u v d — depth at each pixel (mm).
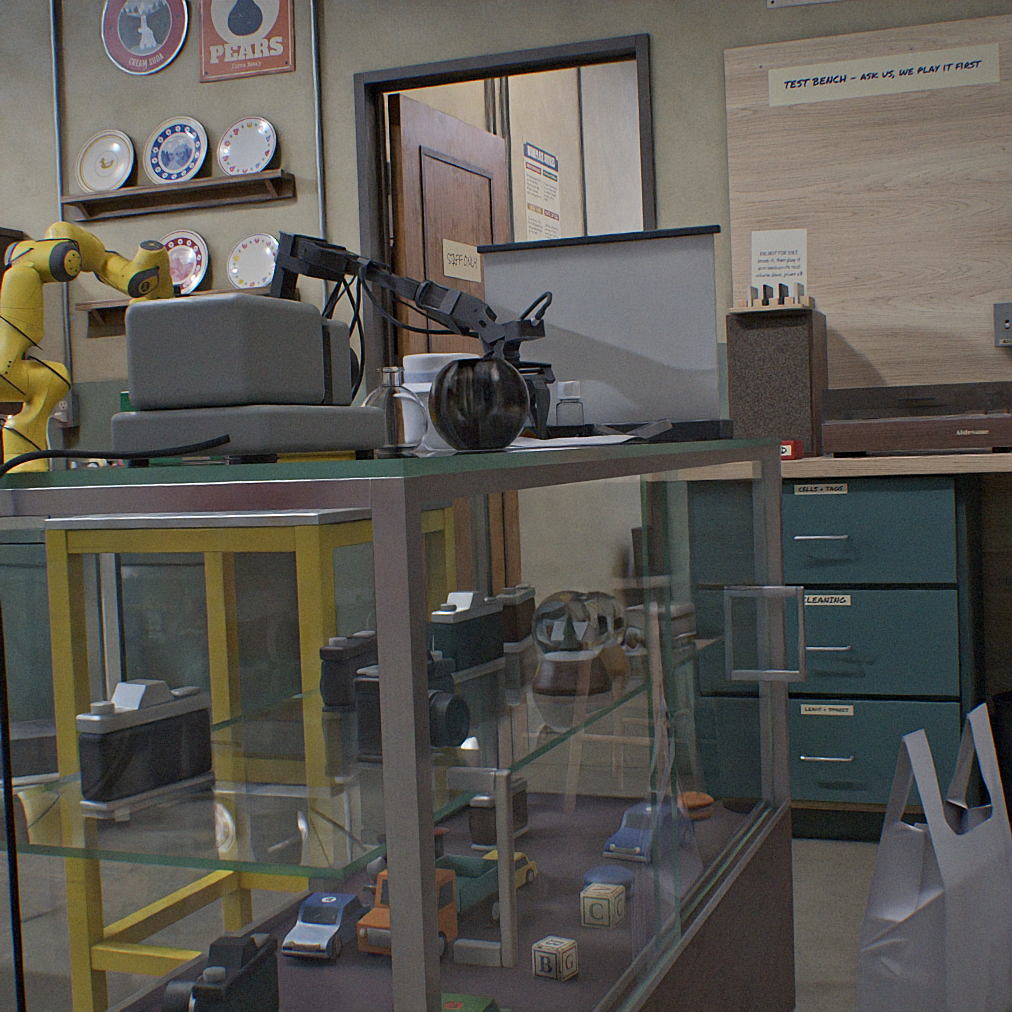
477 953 1047
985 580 3898
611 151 7642
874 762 3409
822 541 3426
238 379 1172
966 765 2469
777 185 4034
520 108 6376
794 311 3725
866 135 3943
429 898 1004
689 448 1710
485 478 1116
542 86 6652
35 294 3876
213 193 4683
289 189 4586
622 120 7847
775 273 4049
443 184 4887
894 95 3911
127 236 4826
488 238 5223
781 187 4031
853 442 3460
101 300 4875
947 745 3348
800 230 4018
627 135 7930
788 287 4038
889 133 3921
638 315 2214
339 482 998
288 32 4575
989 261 3848
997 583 3888
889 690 3389
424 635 1006
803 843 3486
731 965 1866
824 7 3998
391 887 1000
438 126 4860
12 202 4984
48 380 3928
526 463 1199
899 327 3939
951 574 3326
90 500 1071
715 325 2174
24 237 4973
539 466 1230
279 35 4586
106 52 4820
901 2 3926
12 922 1092
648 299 2207
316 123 4537
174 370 1191
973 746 2474
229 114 4668
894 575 3371
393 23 4452
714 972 1778
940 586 3358
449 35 4390
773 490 2231
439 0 4395
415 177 4696
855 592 3405
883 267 3946
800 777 3472
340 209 4547
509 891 1036
